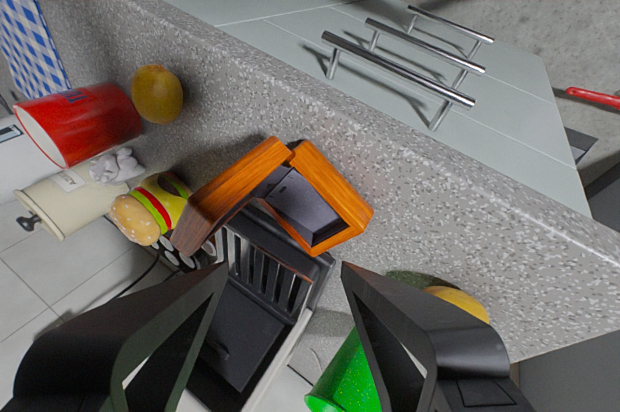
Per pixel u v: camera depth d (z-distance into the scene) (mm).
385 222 238
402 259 251
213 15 366
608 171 848
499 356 67
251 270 370
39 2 335
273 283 313
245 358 317
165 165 396
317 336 445
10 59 472
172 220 376
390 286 102
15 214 701
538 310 206
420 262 242
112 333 64
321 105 209
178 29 243
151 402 84
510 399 62
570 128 847
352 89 309
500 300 219
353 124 203
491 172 198
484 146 289
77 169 478
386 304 91
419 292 96
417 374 96
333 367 288
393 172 207
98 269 658
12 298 581
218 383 367
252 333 336
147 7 257
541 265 186
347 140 213
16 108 293
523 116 378
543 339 218
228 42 245
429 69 422
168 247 497
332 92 226
